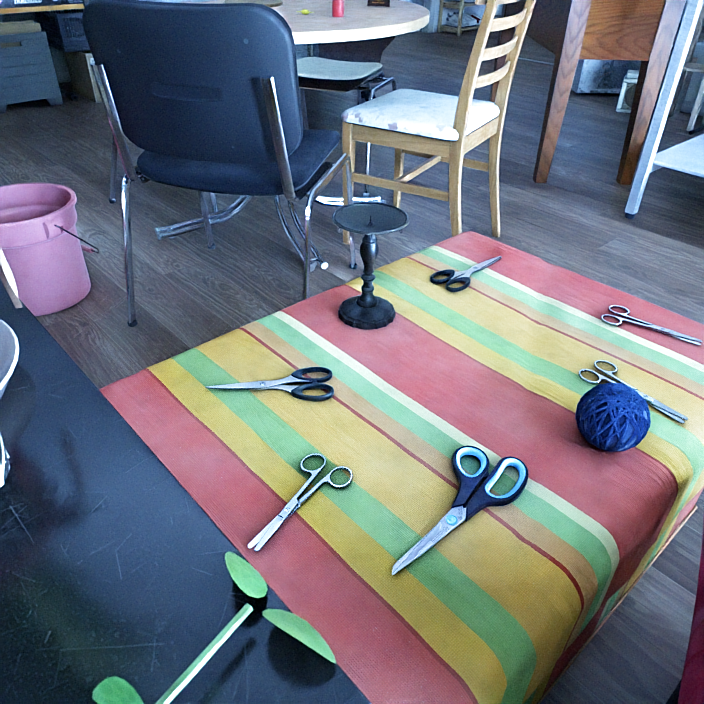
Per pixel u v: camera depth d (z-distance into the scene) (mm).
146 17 1215
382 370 843
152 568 290
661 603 1051
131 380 816
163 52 1261
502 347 901
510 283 1049
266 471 681
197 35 1216
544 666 574
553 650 566
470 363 866
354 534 613
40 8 3464
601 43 2407
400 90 2158
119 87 1378
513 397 802
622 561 641
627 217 2427
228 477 675
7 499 322
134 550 298
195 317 1778
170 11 1192
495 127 2045
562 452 715
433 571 580
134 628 265
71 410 381
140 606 273
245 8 1177
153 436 727
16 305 379
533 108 3845
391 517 631
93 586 281
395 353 877
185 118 1366
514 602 558
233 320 1768
